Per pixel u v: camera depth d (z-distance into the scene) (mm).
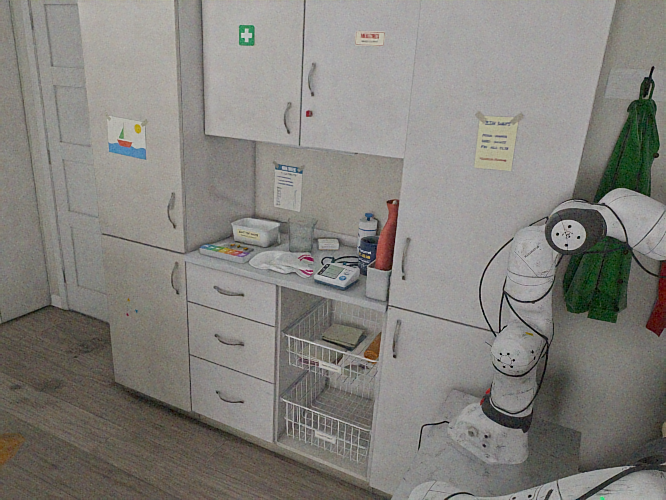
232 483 2071
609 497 555
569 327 1997
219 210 2246
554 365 2065
